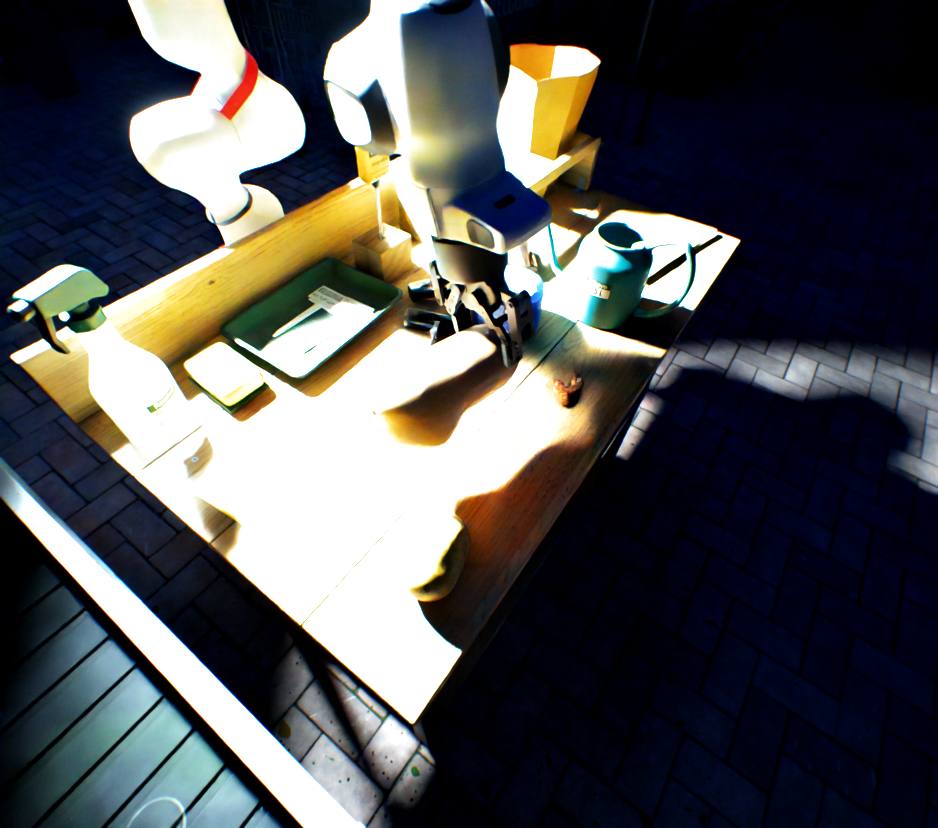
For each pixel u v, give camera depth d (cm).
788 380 204.5
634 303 81.9
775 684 131.2
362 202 91.5
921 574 153.0
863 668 134.8
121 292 221.2
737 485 170.6
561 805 113.2
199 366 69.9
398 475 64.6
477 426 70.3
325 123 347.3
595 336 83.6
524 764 117.8
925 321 234.4
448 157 39.7
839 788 117.6
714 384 201.0
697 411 191.5
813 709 127.9
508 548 58.9
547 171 95.4
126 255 238.7
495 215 41.4
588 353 80.8
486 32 35.8
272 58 430.8
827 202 306.8
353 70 39.6
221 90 70.7
